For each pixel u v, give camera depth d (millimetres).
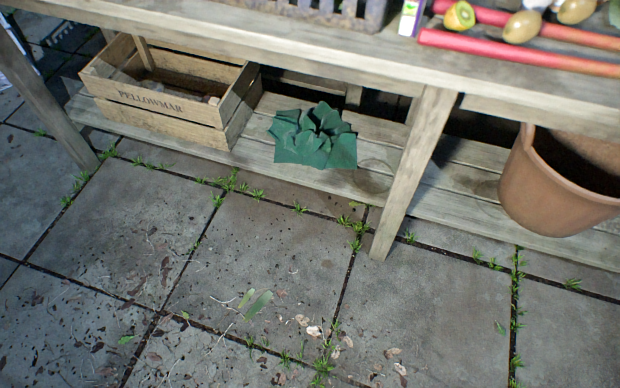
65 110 1150
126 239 1160
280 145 1071
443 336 1007
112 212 1213
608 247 904
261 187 1265
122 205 1227
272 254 1134
